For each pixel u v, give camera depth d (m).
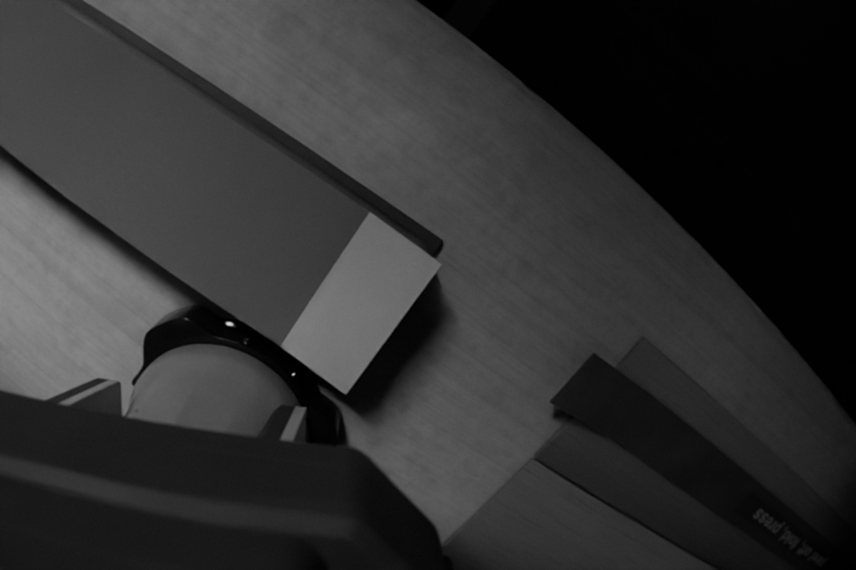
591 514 0.208
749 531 0.216
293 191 0.150
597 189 0.172
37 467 0.063
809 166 1.044
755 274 1.115
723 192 1.060
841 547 0.229
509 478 0.203
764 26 0.955
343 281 0.157
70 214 0.170
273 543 0.063
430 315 0.183
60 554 0.050
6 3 0.129
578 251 0.178
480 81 0.162
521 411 0.195
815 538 0.222
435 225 0.175
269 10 0.154
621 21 0.959
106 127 0.143
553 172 0.170
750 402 0.198
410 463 0.200
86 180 0.147
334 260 0.156
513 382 0.191
